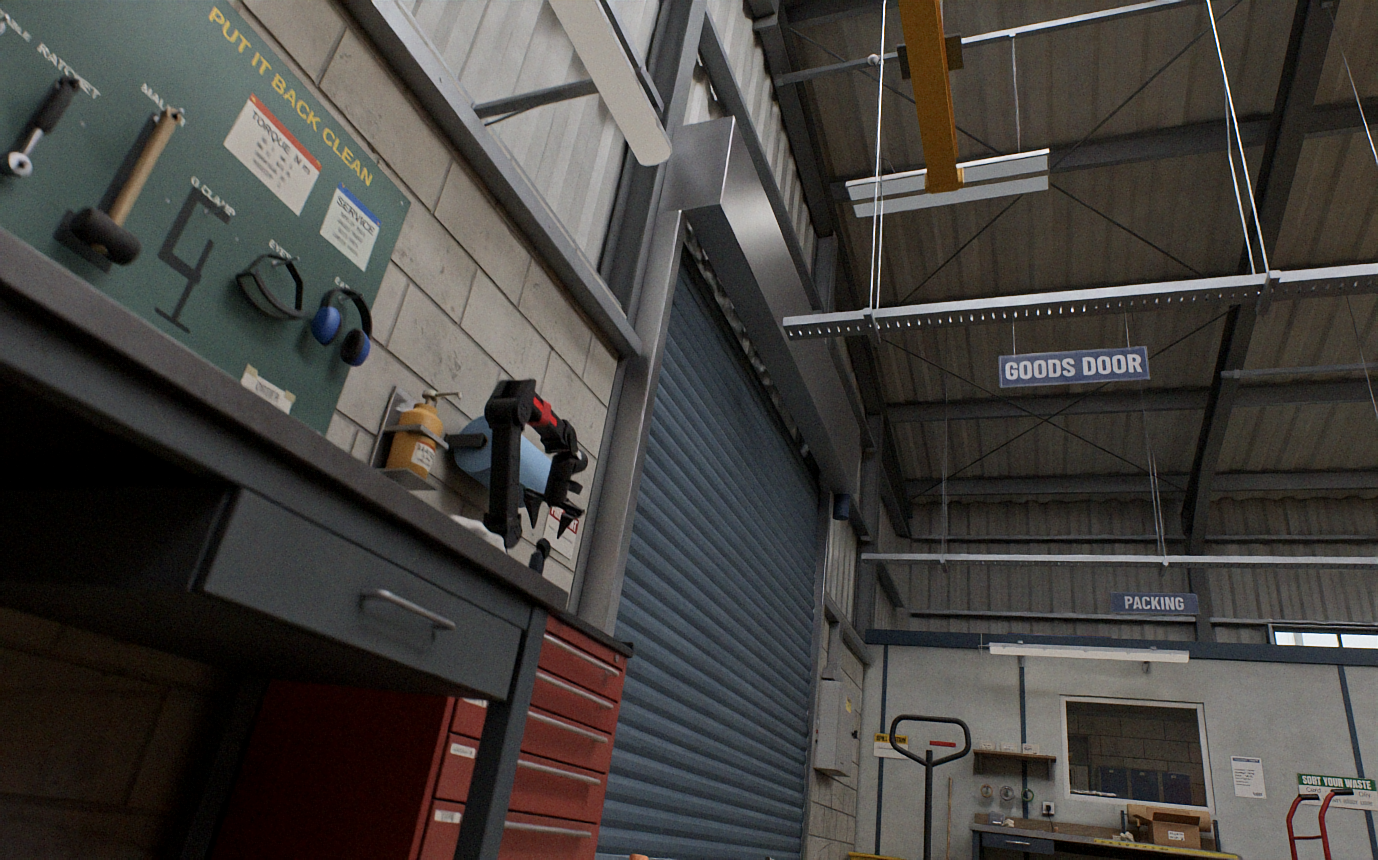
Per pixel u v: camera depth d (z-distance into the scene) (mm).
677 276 3809
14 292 672
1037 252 7693
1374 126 5919
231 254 1648
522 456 2275
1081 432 9737
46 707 1317
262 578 903
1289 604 9480
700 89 4828
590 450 3044
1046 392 9253
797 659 5370
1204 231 7152
